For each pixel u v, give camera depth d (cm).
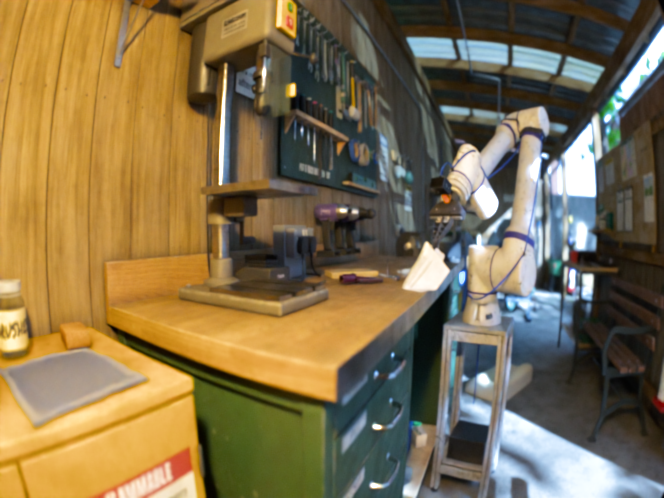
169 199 102.7
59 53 61.1
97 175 77.8
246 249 138.5
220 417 66.2
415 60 398.4
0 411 27.9
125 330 76.0
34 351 51.5
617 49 204.5
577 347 247.8
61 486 30.0
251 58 95.6
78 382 43.7
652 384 157.8
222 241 99.0
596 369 263.9
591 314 324.8
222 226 98.9
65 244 69.3
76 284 72.5
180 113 104.3
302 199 176.5
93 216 77.4
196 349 62.9
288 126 155.8
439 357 195.8
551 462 158.2
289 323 73.6
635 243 216.4
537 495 136.2
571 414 202.1
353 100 217.1
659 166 158.4
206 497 70.7
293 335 65.1
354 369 55.3
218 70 97.6
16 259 55.2
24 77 52.3
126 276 85.7
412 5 322.2
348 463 63.0
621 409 181.8
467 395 267.4
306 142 174.3
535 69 355.4
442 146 615.3
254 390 59.9
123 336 80.2
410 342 105.1
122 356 59.7
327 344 60.1
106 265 79.8
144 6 84.2
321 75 178.7
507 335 143.8
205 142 115.8
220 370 63.6
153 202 96.8
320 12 188.1
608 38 225.1
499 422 164.2
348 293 109.3
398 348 91.9
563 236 535.6
